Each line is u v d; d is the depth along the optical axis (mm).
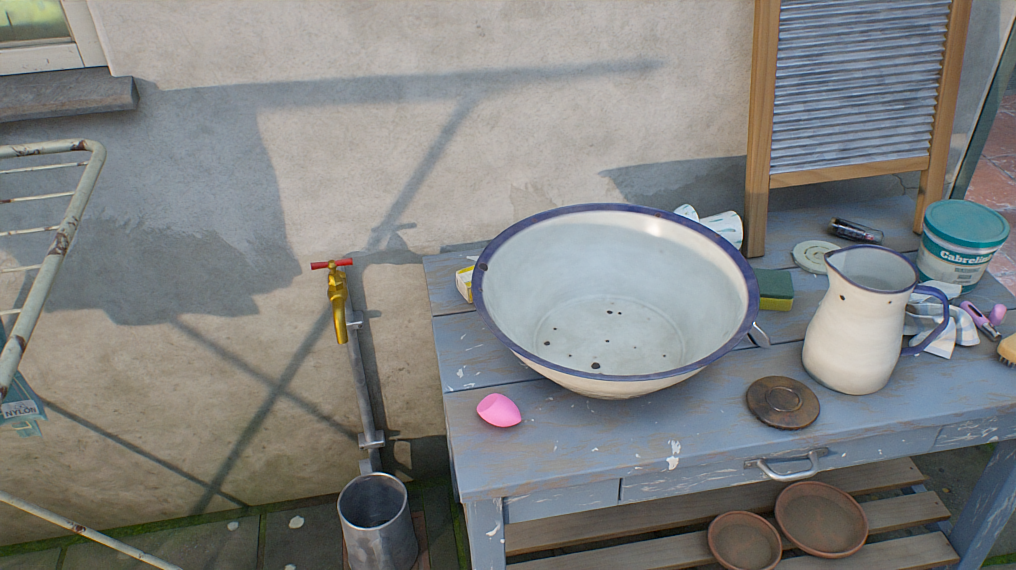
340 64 1182
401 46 1182
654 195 1425
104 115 1166
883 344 1048
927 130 1306
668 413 1083
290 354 1499
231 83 1171
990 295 1257
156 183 1245
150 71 1140
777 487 1505
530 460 1027
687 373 1007
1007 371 1128
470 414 1091
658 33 1240
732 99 1334
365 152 1275
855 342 1051
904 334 1178
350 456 1696
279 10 1120
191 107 1182
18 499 1381
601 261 1269
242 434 1602
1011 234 2434
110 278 1333
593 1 1191
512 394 1118
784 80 1238
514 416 1050
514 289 1203
